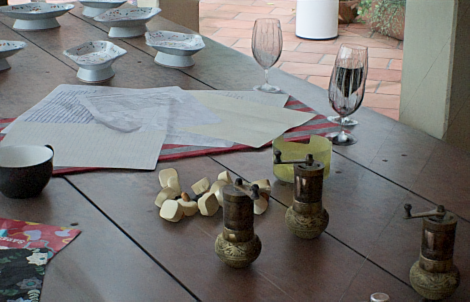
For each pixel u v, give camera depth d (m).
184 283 1.237
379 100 4.673
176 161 1.643
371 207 1.469
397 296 1.210
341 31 5.992
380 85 4.910
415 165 1.635
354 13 6.154
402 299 1.202
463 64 2.440
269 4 6.734
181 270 1.270
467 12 2.394
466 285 1.239
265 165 1.630
